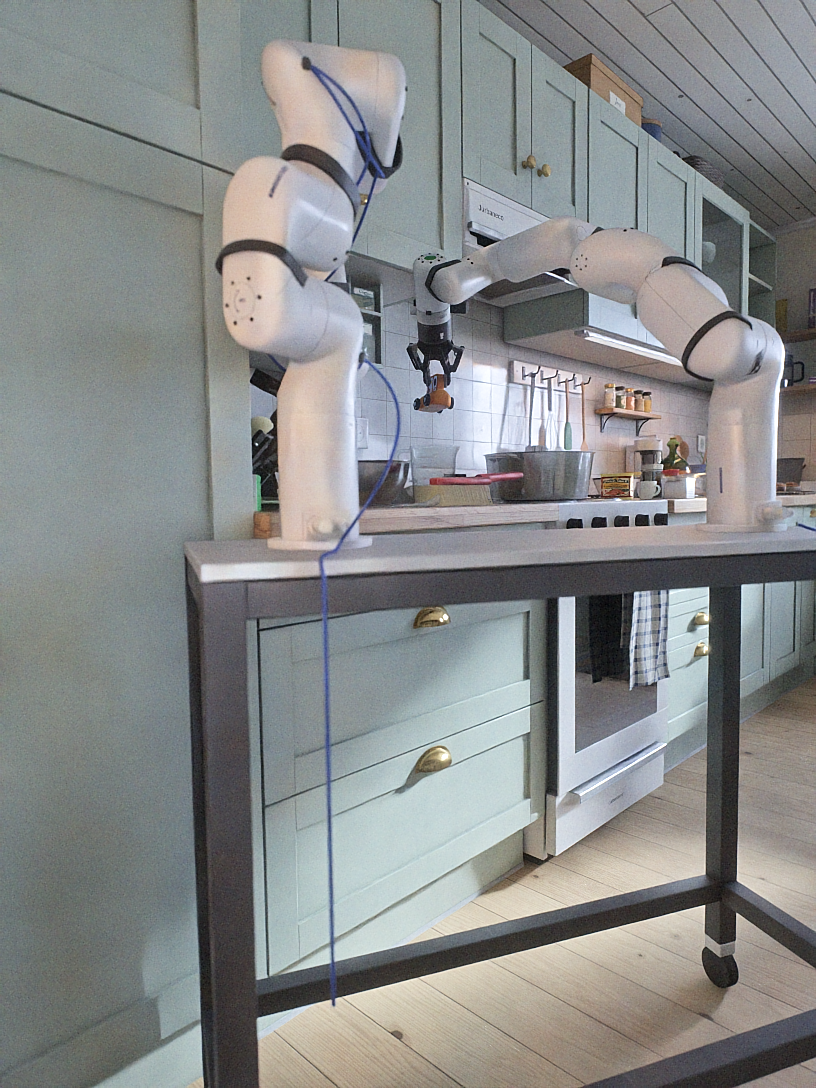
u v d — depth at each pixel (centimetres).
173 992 102.7
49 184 87.7
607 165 230.3
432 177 171.8
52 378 88.7
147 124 95.5
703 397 371.2
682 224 271.7
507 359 249.2
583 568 77.9
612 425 303.8
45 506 88.7
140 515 97.5
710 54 249.6
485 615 152.0
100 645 94.2
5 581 85.7
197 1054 113.3
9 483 85.7
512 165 194.2
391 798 134.6
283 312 74.4
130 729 97.5
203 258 102.4
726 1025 123.3
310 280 78.9
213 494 104.5
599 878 170.9
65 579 90.7
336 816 124.9
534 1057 116.9
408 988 133.7
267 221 73.1
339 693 124.4
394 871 135.3
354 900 127.6
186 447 102.0
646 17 229.7
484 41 183.9
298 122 79.1
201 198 101.5
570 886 167.6
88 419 92.1
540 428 265.2
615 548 78.9
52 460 89.1
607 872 173.6
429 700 141.3
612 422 303.7
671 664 219.7
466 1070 114.5
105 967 96.2
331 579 68.6
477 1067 115.0
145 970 100.4
